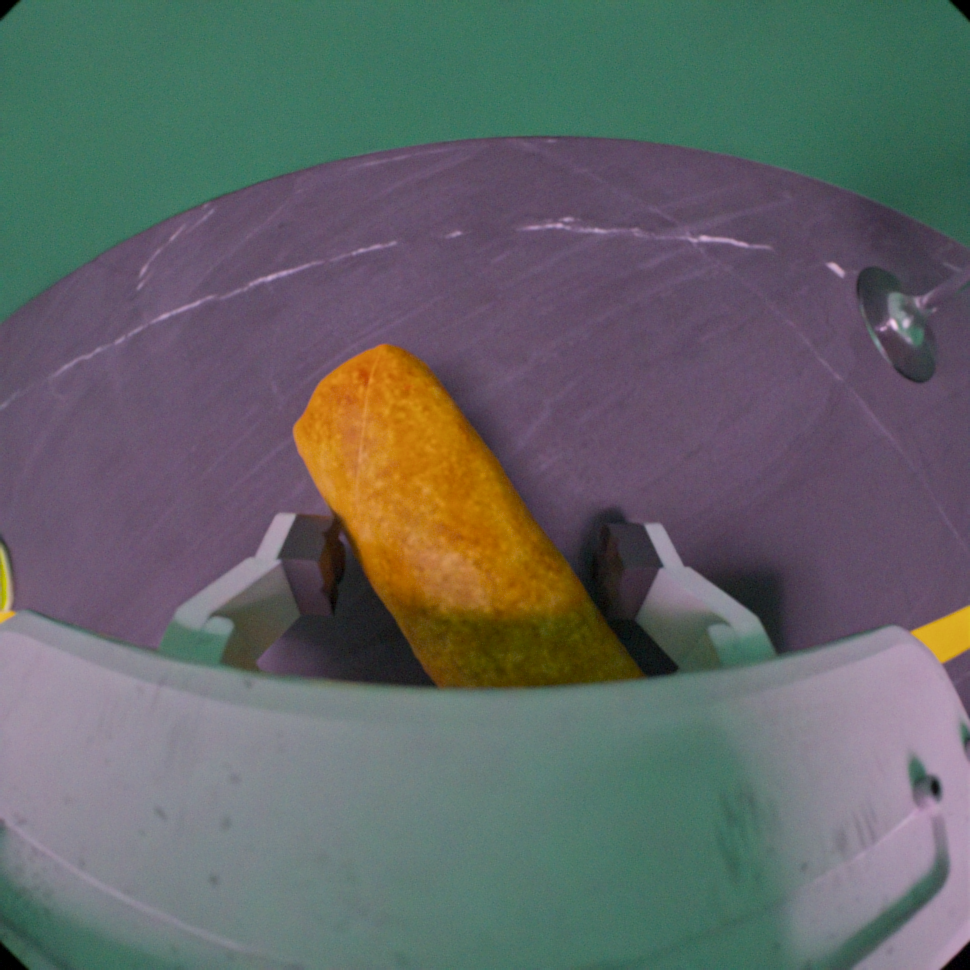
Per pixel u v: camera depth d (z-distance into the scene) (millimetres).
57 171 93
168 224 161
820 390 124
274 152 141
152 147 111
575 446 128
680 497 124
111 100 75
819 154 121
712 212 137
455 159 149
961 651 100
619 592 88
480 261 140
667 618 85
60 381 155
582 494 126
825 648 55
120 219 147
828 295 129
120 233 157
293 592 84
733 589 118
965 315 121
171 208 155
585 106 128
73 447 147
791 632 114
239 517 133
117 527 138
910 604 109
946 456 114
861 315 126
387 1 76
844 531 116
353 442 92
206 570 132
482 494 93
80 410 149
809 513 119
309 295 143
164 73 77
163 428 142
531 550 91
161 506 137
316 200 151
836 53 62
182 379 144
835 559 116
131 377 148
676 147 144
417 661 123
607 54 100
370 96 120
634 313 133
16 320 175
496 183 145
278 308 144
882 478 117
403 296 140
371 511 90
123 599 133
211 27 66
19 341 169
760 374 127
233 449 137
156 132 104
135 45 57
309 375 138
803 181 138
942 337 121
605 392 130
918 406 119
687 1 67
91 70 56
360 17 81
